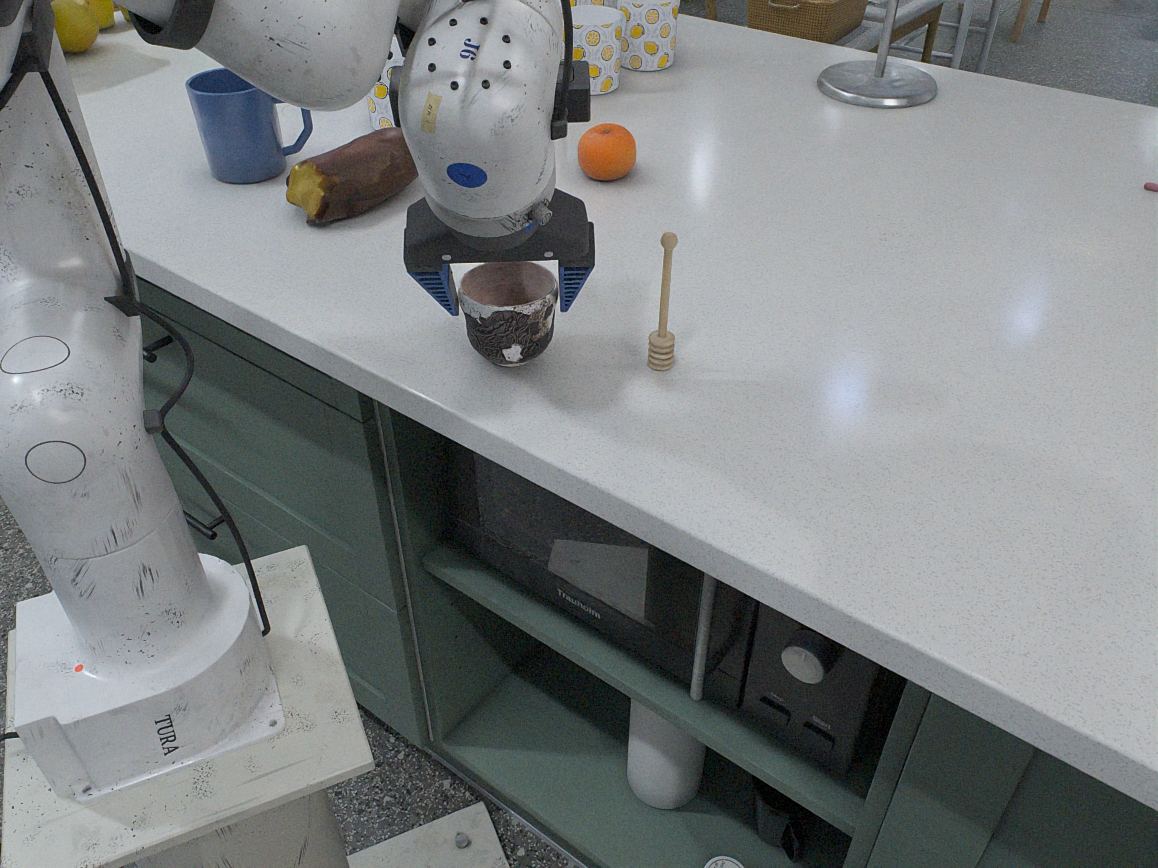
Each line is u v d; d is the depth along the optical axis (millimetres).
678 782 1204
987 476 632
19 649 602
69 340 503
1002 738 642
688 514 603
